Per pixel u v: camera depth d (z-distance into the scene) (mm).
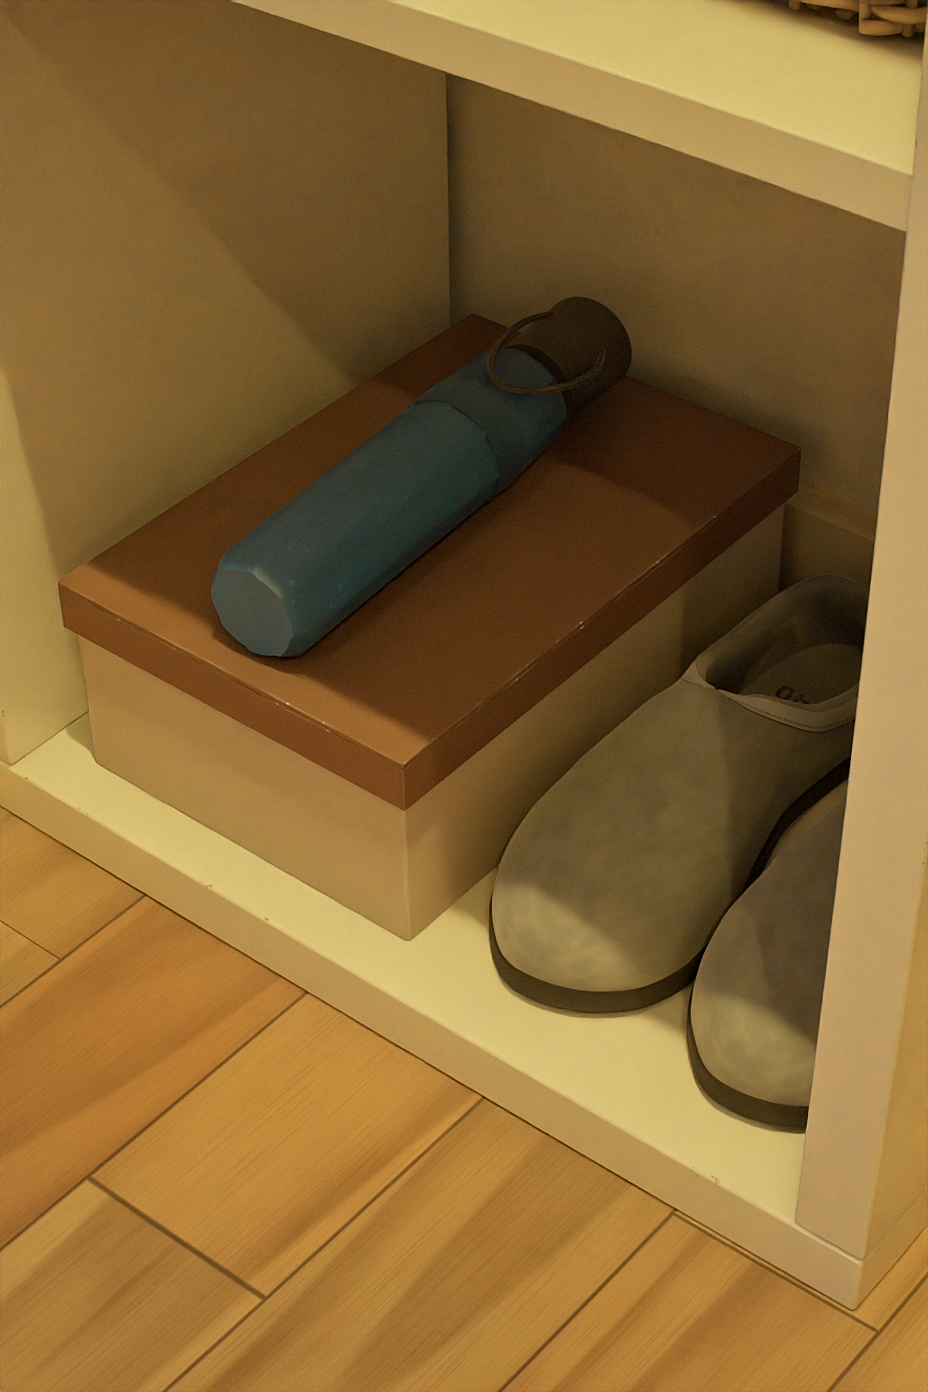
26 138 950
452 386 1053
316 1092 993
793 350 1120
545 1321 907
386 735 960
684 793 995
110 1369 890
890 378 1092
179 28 991
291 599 965
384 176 1138
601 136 1126
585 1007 977
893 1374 886
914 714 733
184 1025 1021
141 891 1081
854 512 1141
